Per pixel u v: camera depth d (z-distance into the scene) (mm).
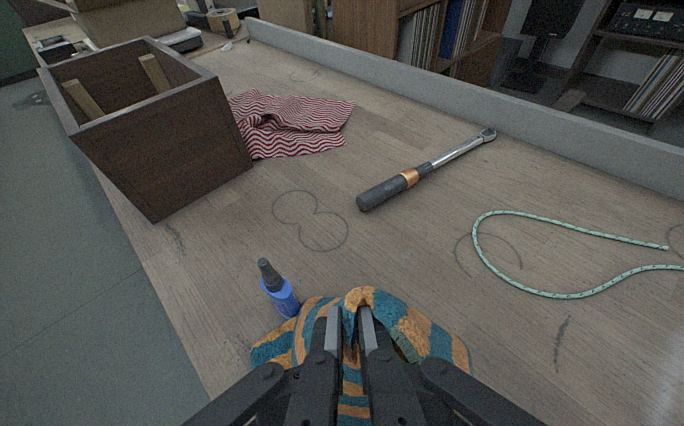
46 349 1140
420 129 544
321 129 552
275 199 454
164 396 995
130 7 819
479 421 79
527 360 278
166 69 527
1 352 1148
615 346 280
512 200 411
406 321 127
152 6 850
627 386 258
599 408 250
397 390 88
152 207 423
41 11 1383
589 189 412
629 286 317
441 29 1346
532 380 267
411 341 120
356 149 521
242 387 93
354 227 404
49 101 2701
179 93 367
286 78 743
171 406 973
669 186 385
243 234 413
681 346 275
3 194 1828
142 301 1243
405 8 1107
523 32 1878
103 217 1609
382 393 82
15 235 1576
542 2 1730
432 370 96
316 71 755
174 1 879
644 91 1589
